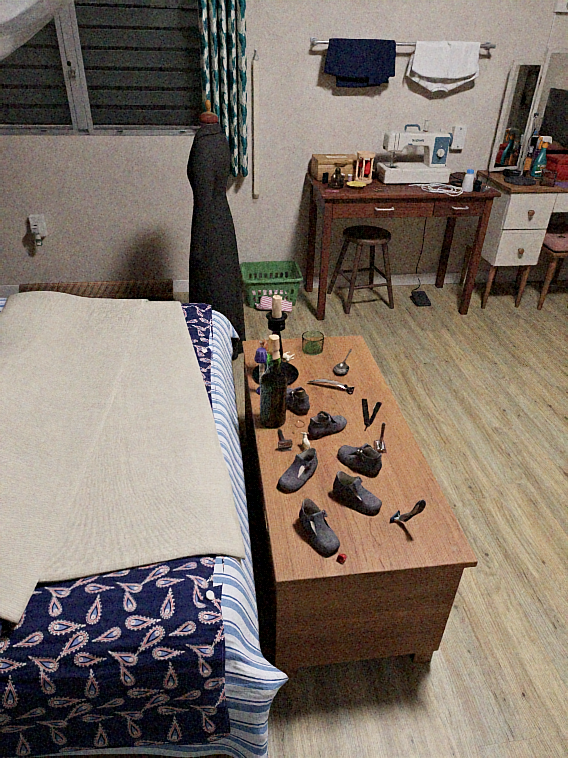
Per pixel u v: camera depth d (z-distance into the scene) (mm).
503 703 1456
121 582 1086
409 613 1382
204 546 1166
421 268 3728
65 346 1827
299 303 3480
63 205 3192
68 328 1926
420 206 2989
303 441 1584
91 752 1117
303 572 1242
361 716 1420
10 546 1112
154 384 1681
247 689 1042
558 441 2385
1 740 993
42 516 1208
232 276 2651
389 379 2765
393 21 2909
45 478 1308
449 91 3137
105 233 3313
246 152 3055
